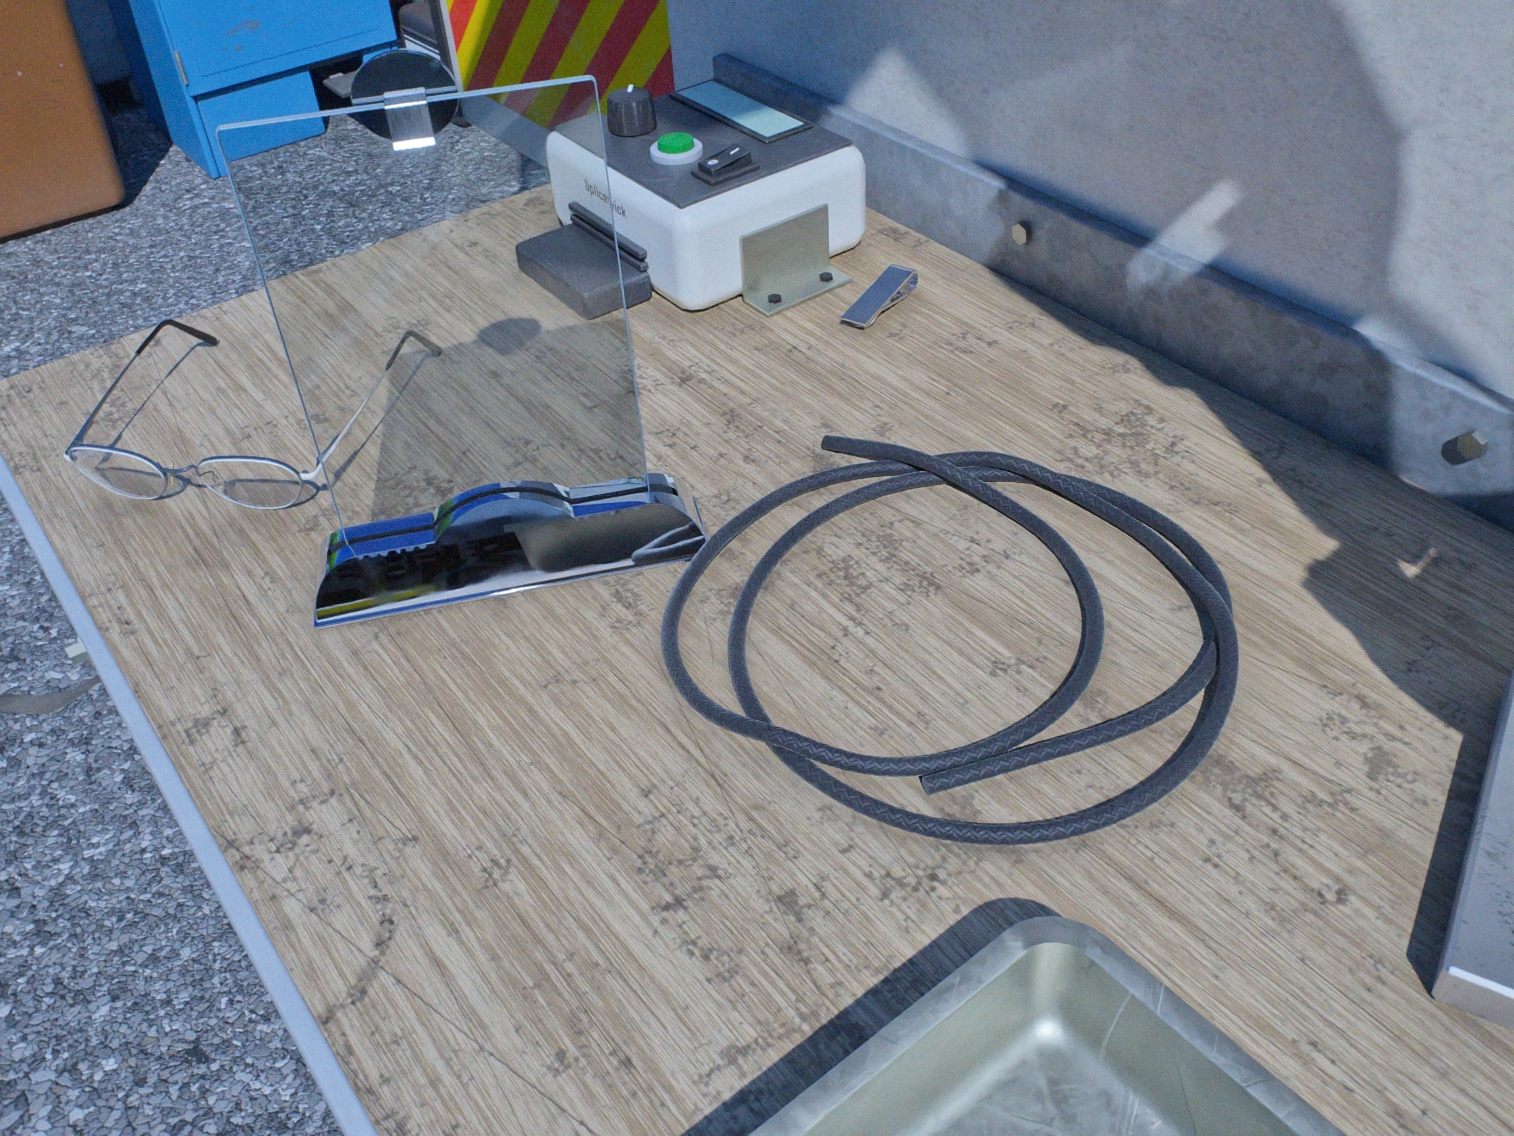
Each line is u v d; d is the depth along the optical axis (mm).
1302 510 588
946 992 380
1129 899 442
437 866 467
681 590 559
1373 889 440
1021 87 707
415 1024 421
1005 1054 397
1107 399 660
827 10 806
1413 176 553
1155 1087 381
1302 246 609
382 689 535
